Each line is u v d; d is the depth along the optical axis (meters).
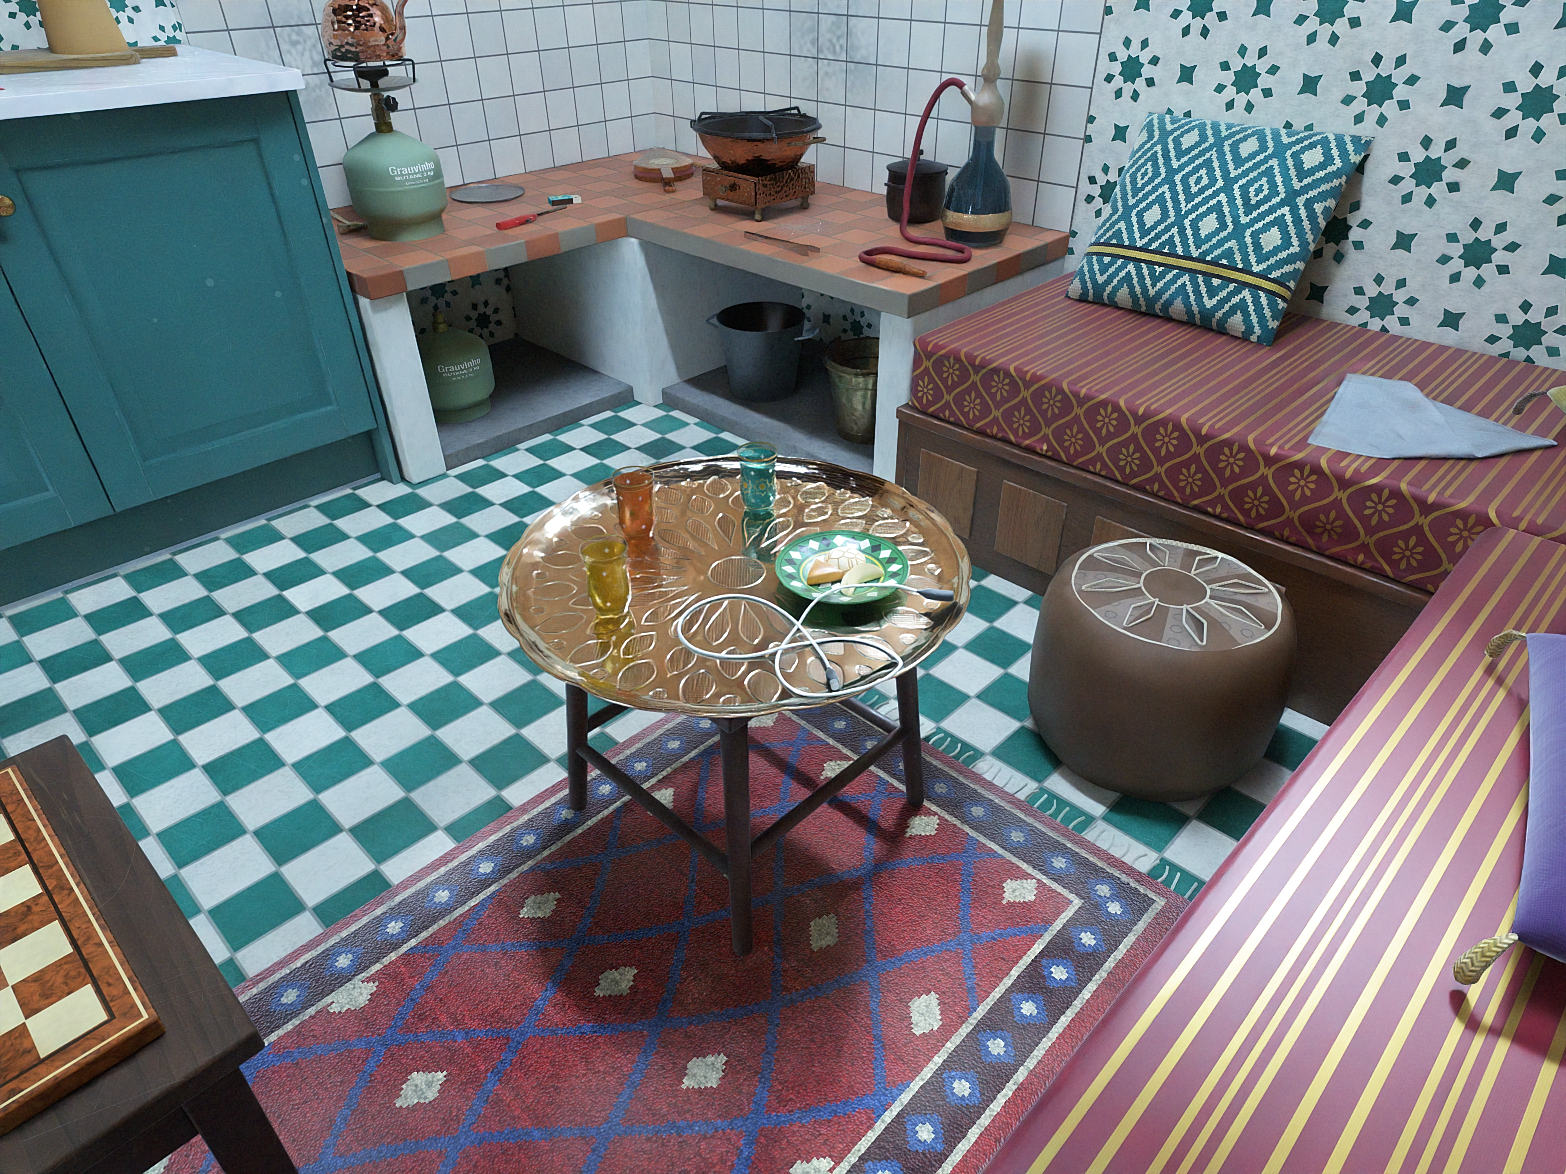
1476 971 0.756
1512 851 0.888
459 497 2.341
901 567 1.254
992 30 2.032
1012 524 1.951
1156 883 1.394
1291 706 1.697
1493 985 0.780
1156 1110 0.700
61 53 1.904
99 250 1.802
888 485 1.440
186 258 1.902
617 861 1.434
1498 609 1.185
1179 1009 0.763
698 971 1.286
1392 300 1.921
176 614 1.962
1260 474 1.567
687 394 2.712
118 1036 0.705
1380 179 1.855
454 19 2.591
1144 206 1.990
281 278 2.035
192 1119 0.744
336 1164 1.098
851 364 2.511
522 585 1.254
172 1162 1.103
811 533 1.363
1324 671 1.629
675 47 2.948
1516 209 1.737
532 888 1.397
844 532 1.322
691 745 1.631
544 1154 1.102
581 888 1.396
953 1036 1.210
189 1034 0.727
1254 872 0.869
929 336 1.950
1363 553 1.510
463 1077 1.175
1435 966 0.793
